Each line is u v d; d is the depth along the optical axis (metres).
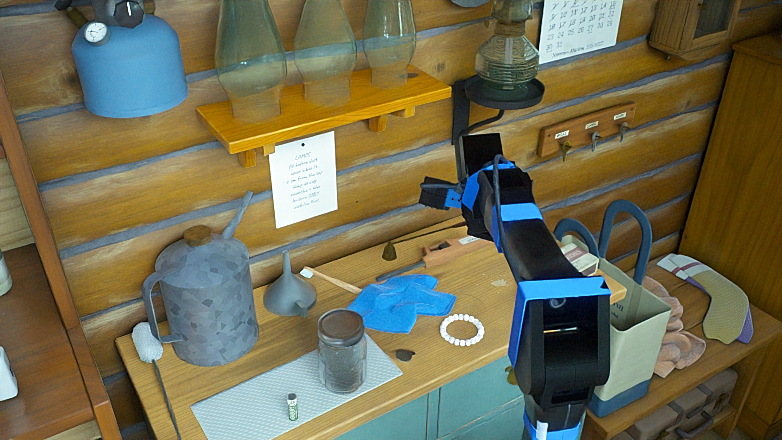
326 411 1.101
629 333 1.493
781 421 2.110
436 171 1.486
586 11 1.477
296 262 1.402
